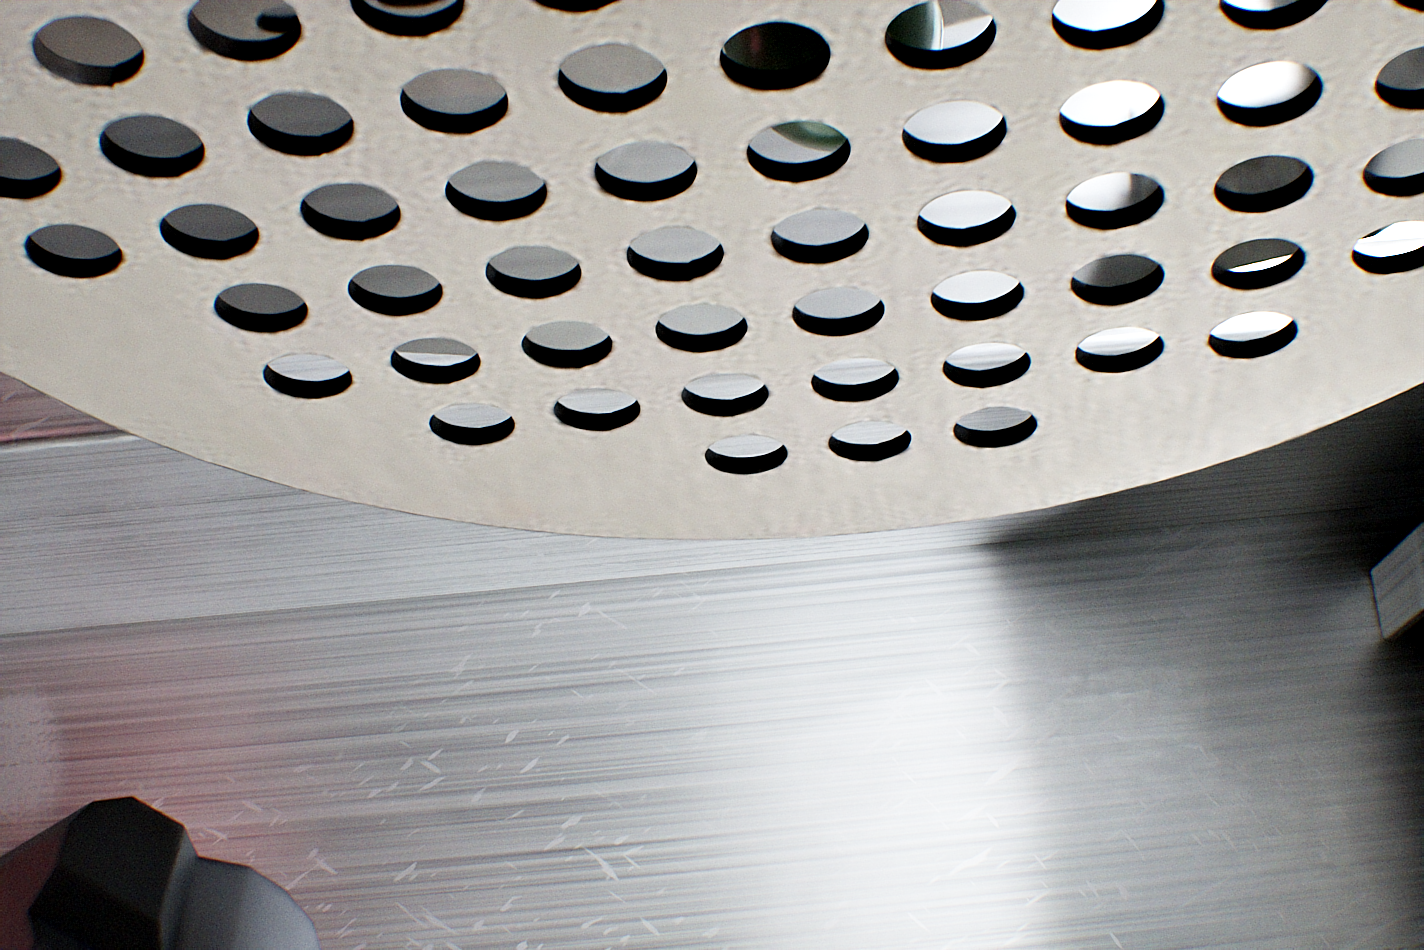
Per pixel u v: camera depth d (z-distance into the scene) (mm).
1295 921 433
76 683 450
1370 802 440
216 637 452
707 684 449
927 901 435
